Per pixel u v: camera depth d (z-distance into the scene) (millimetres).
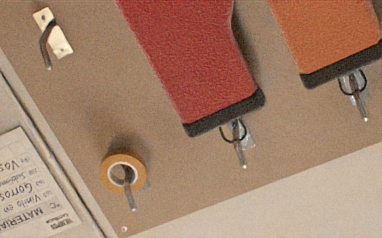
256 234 933
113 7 780
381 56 742
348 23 728
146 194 896
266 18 774
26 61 820
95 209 933
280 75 805
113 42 800
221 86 772
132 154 831
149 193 895
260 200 907
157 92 826
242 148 851
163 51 758
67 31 798
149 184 886
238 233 935
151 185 889
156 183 887
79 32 797
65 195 926
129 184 840
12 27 801
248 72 767
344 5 719
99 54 809
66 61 816
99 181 892
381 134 831
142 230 924
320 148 846
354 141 838
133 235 949
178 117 840
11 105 867
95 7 782
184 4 731
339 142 840
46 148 880
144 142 860
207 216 925
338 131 833
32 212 935
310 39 739
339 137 837
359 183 884
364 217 908
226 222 928
